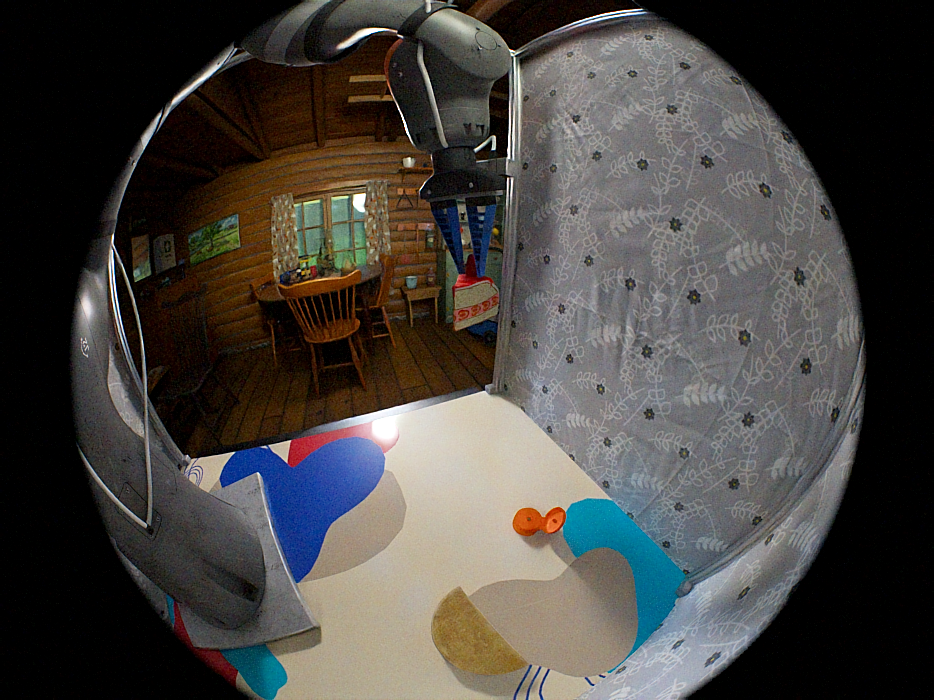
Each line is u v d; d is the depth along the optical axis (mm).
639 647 100
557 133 256
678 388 221
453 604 191
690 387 205
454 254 340
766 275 95
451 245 326
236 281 1845
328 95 966
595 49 98
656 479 254
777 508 69
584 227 291
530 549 275
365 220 2196
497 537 294
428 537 291
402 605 199
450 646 141
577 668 104
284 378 1815
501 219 2688
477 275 332
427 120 174
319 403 1580
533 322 447
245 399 1513
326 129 1440
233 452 351
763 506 93
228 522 173
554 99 222
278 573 180
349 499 329
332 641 128
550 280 382
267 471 339
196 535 102
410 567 248
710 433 181
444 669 122
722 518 147
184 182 775
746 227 98
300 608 148
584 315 337
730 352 154
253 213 1606
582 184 265
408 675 108
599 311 311
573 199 289
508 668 112
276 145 1319
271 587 157
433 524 310
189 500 122
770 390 109
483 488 369
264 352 2218
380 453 420
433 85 138
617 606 173
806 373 62
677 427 225
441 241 2572
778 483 81
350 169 1881
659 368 242
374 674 100
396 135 1749
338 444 427
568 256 334
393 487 361
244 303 2006
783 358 91
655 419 255
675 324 212
